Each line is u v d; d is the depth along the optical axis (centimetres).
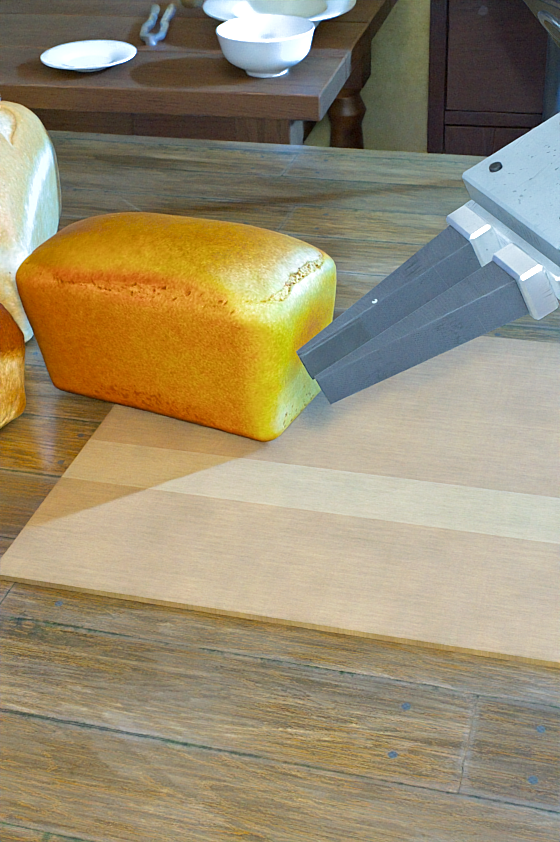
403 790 62.5
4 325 89.3
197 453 87.8
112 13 183.9
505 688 68.1
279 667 70.2
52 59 161.0
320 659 70.6
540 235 52.4
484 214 57.7
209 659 70.9
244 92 150.8
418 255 57.5
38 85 156.6
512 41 161.7
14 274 99.3
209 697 68.4
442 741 65.1
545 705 66.9
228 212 124.5
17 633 73.4
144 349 87.5
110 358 89.9
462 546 77.9
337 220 121.8
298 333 84.3
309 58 161.2
